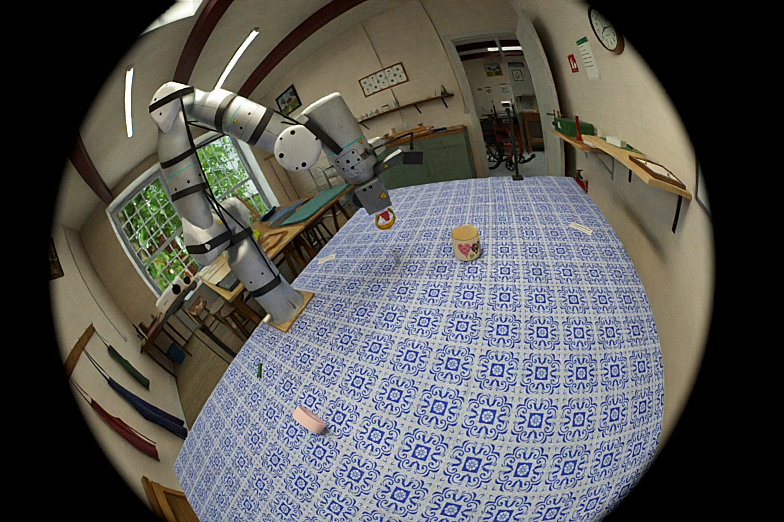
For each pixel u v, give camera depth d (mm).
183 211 336
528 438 204
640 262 428
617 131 392
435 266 615
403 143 2267
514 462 183
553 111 1010
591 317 291
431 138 2095
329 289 713
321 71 2189
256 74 1688
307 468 271
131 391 584
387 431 310
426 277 594
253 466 273
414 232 805
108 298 984
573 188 654
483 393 305
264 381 482
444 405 317
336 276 759
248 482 232
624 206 542
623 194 529
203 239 384
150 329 1562
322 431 338
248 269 532
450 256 625
